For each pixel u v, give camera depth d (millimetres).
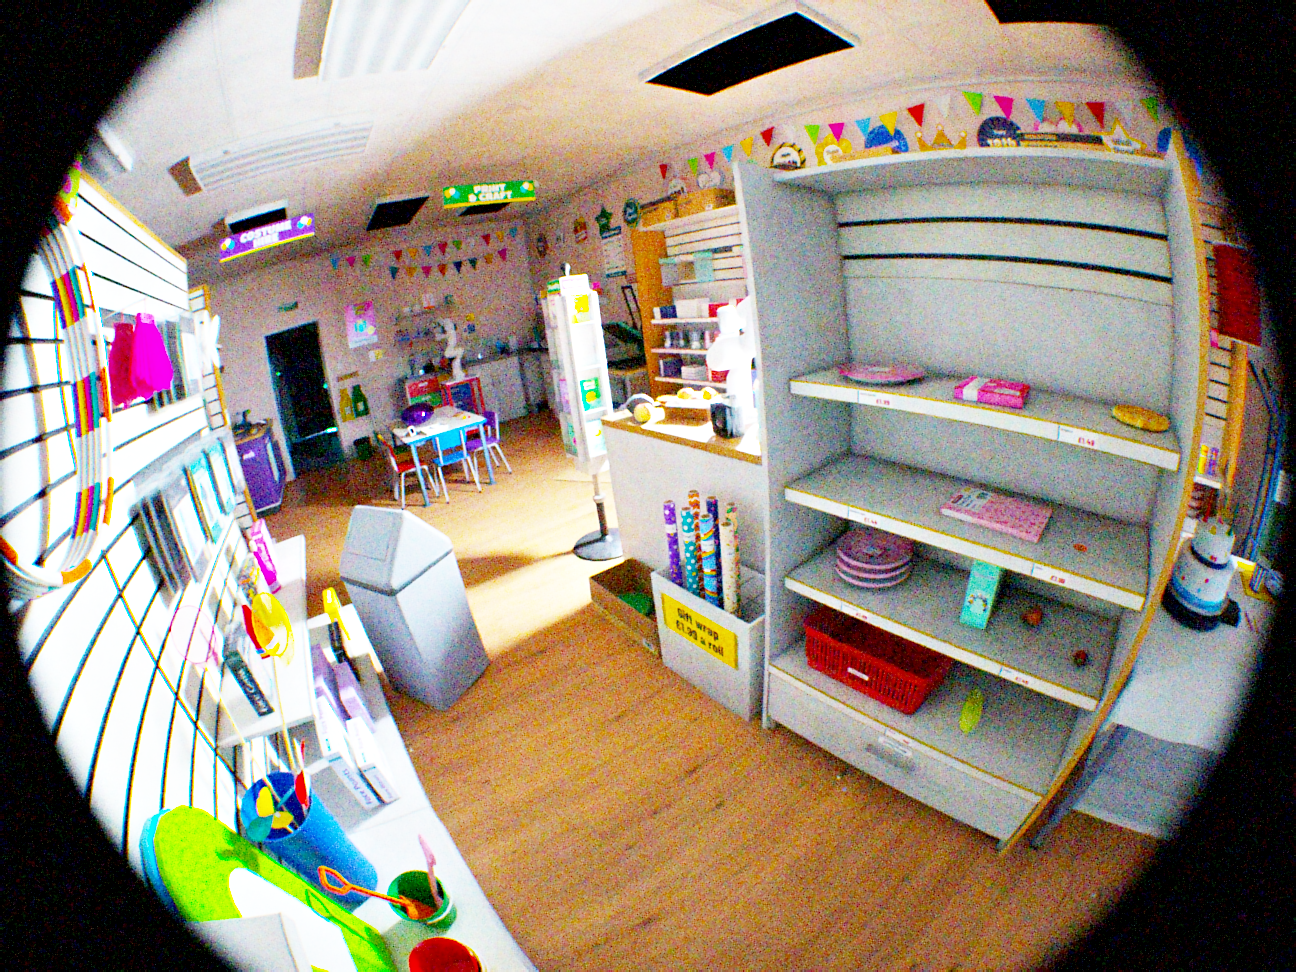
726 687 1697
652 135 3744
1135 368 696
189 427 1474
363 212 4207
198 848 369
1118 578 632
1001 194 843
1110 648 759
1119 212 591
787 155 3268
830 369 1338
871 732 1190
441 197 4585
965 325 1070
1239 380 969
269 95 1347
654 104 2975
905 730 1096
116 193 1149
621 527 2559
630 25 1749
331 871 676
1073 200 686
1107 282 695
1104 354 762
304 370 8418
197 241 2725
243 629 1024
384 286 5976
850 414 1471
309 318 5427
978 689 1101
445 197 3557
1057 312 840
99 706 359
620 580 2528
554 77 2291
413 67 1635
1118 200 579
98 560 553
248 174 2000
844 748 1295
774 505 1321
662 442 2064
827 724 1335
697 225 4300
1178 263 444
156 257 1072
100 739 316
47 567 327
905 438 1331
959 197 942
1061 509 930
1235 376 1029
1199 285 321
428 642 1753
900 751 1109
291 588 1643
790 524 1385
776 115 3186
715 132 3725
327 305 5543
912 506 1102
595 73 2321
